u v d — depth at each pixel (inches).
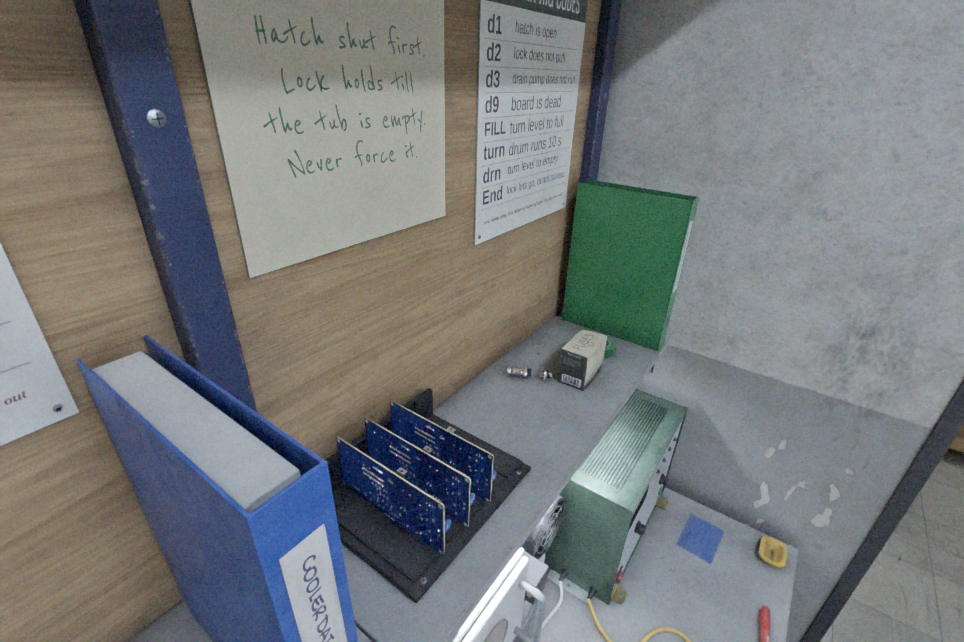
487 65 24.11
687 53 32.82
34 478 13.37
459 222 26.31
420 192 22.85
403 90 20.12
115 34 11.32
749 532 41.13
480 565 20.40
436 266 25.78
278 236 17.35
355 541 20.88
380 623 18.11
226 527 9.56
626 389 32.22
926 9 25.48
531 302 37.01
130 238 13.60
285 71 15.74
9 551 13.38
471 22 22.40
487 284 30.75
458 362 30.67
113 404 11.83
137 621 17.34
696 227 36.70
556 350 36.48
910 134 27.69
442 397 30.33
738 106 32.21
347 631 12.24
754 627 33.92
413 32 19.63
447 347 29.08
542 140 30.83
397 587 19.30
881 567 74.47
